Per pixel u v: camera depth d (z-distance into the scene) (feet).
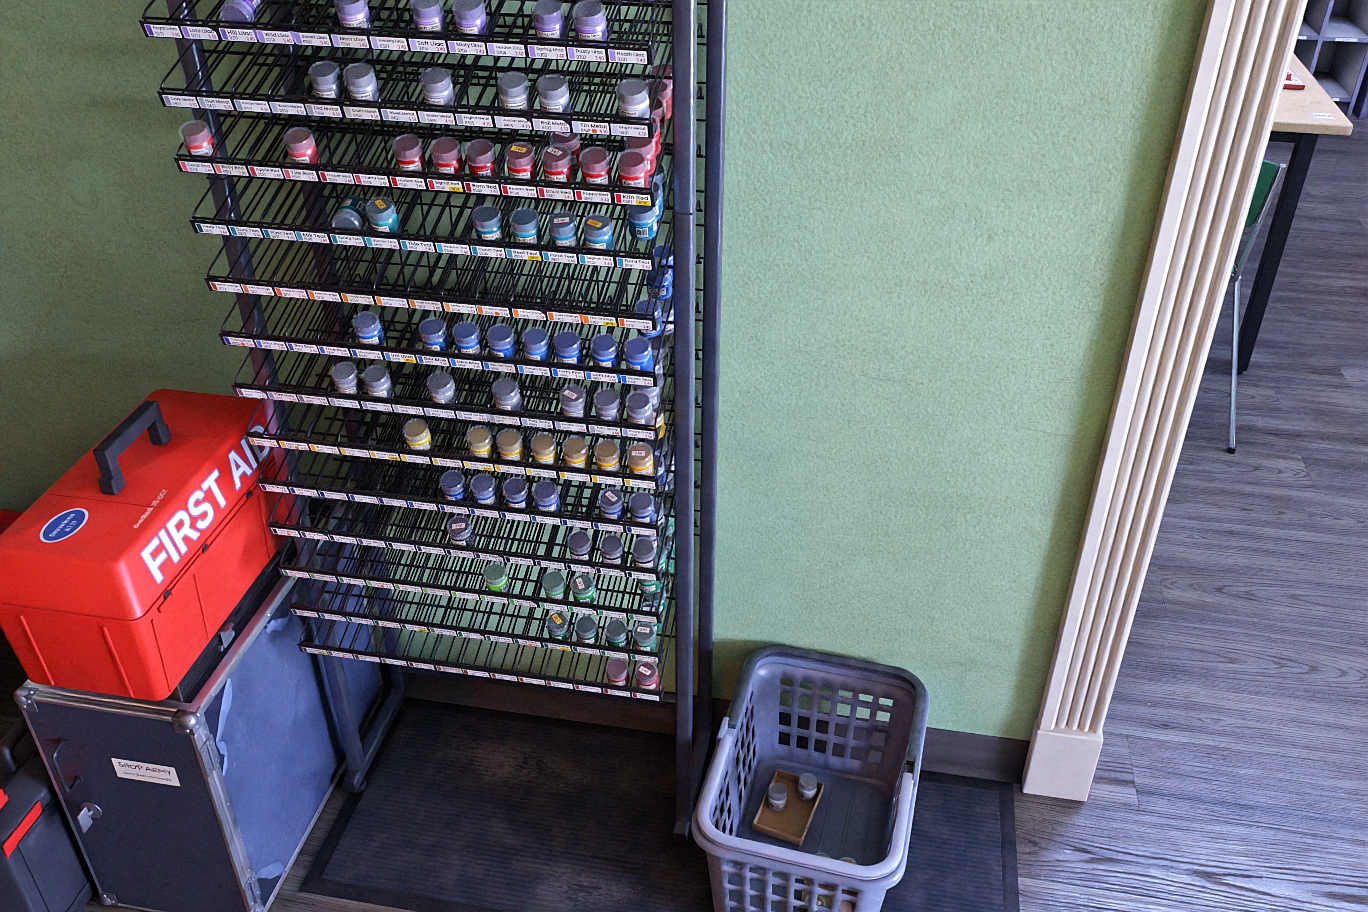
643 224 4.537
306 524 6.070
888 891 6.584
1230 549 9.088
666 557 5.776
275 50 5.571
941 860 6.751
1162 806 7.086
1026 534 6.277
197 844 6.035
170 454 5.681
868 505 6.362
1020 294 5.553
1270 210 14.483
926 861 6.746
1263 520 9.387
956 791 7.156
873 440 6.134
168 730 5.566
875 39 5.048
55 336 6.754
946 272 5.561
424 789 7.165
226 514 5.703
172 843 6.072
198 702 5.587
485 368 4.922
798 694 7.053
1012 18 4.903
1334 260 13.319
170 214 6.169
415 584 5.698
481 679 7.489
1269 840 6.886
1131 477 5.939
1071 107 5.053
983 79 5.057
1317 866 6.740
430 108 4.336
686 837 6.747
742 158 5.441
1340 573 8.855
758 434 6.244
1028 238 5.400
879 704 6.927
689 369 5.101
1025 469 6.062
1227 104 4.904
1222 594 8.659
